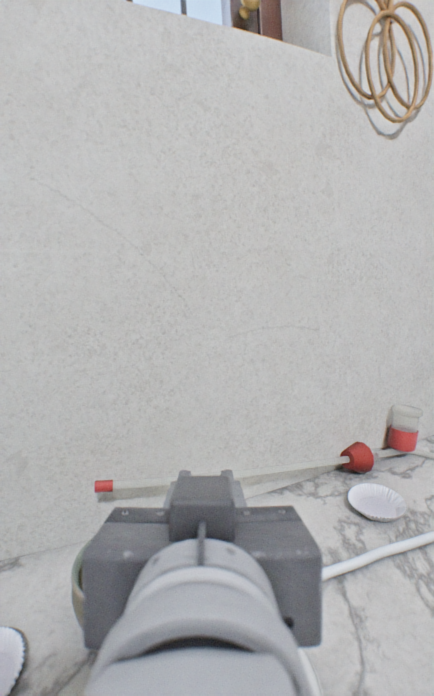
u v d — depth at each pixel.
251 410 0.373
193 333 0.333
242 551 0.112
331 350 0.402
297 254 0.362
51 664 0.196
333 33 0.334
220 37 0.292
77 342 0.293
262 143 0.326
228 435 0.367
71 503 0.314
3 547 0.296
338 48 0.340
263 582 0.102
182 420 0.344
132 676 0.059
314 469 0.425
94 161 0.273
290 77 0.325
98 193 0.279
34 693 0.178
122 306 0.303
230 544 0.113
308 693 0.068
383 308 0.424
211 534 0.123
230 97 0.306
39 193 0.261
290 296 0.367
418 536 0.281
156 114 0.284
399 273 0.426
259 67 0.311
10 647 0.203
